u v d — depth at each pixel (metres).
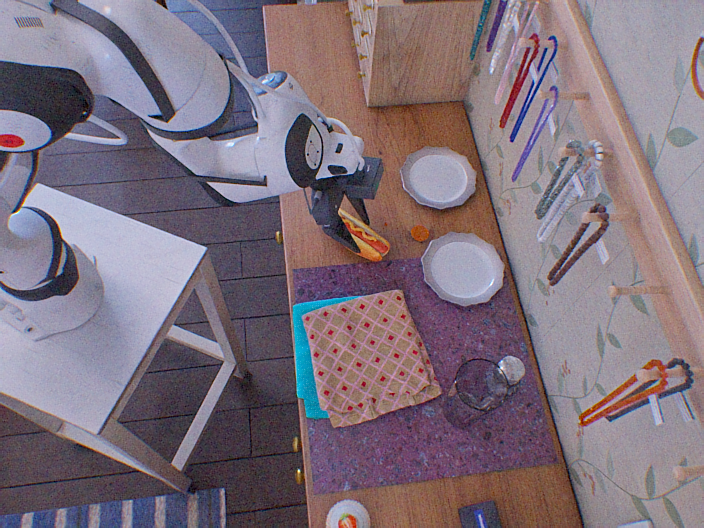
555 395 1.043
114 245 1.162
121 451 1.128
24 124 0.528
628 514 0.838
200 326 1.955
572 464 1.001
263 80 0.886
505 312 1.144
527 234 1.099
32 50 0.526
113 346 1.067
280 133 0.846
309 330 1.080
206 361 1.901
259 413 1.833
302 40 1.460
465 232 1.225
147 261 1.149
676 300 0.662
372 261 1.184
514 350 1.109
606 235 0.827
